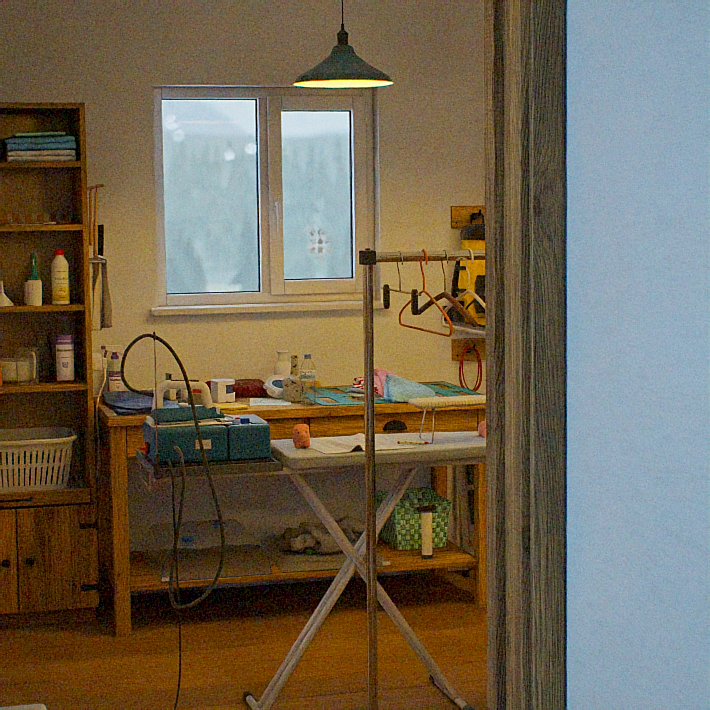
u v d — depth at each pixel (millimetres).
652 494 1751
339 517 7263
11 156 6366
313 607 6791
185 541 6549
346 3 7060
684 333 1663
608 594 1875
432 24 7170
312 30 7031
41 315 6824
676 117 1662
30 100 6747
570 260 1948
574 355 1947
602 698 1903
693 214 1633
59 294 6460
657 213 1713
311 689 5658
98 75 6810
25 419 6846
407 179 7204
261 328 7091
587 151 1886
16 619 6525
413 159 7203
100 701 5553
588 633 1937
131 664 5991
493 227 2037
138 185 6895
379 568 6636
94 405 6756
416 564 6679
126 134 6863
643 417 1765
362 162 7208
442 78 7204
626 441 1811
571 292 1948
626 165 1783
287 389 6630
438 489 7289
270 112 7079
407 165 7198
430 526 6763
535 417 1962
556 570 1987
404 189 7204
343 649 6154
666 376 1707
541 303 1950
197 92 7010
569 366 1963
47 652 6165
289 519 7203
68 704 5524
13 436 6780
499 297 2046
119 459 6306
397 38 7134
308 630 5393
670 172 1680
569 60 1928
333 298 7252
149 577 6508
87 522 6504
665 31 1679
